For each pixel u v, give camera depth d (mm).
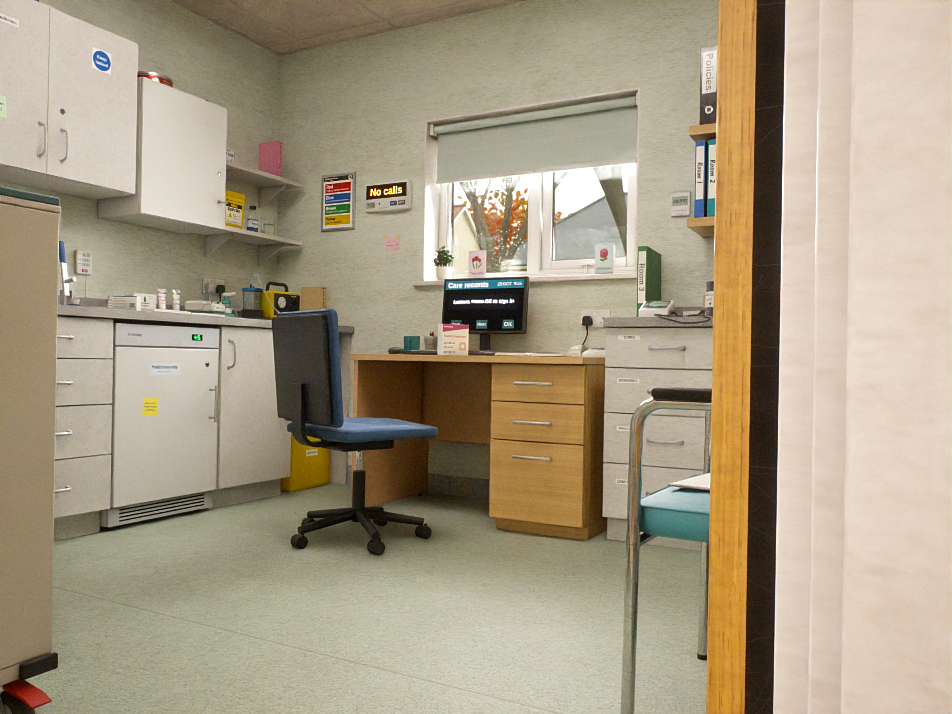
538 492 3175
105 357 3079
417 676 1766
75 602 2248
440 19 4180
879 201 178
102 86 3353
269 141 4657
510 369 3241
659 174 3607
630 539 1428
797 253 232
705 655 1893
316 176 4584
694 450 2947
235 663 1823
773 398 320
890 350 176
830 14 193
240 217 4198
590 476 3156
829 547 192
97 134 3336
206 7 4097
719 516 330
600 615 2215
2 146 2986
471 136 4177
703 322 2864
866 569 178
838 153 192
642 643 1999
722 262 331
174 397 3377
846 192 191
